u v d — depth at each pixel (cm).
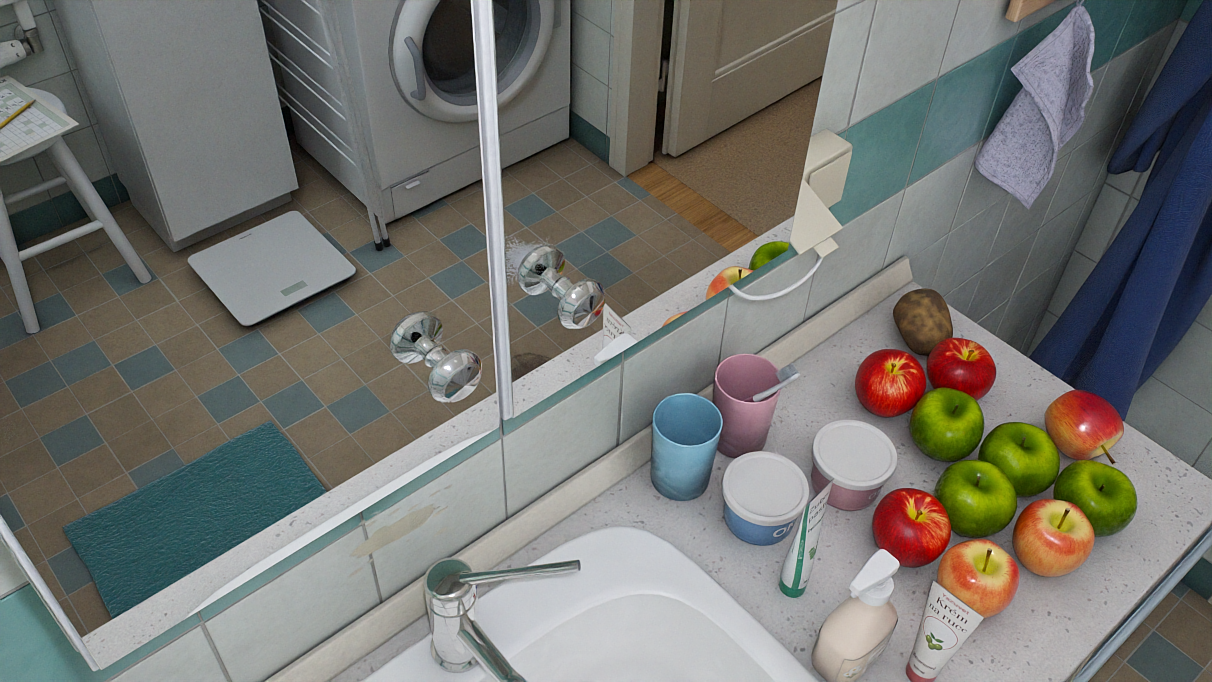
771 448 120.4
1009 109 131.2
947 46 114.5
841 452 113.3
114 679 82.9
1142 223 161.1
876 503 115.6
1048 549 105.4
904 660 102.9
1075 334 178.9
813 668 102.1
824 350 131.2
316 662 98.8
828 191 107.0
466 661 99.0
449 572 92.2
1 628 72.1
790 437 121.6
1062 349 182.2
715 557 110.3
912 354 131.1
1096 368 175.6
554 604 104.5
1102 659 165.4
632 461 117.1
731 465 111.5
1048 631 105.4
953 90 121.4
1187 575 204.0
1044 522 106.1
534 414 101.5
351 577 96.7
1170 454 121.3
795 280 122.5
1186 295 172.7
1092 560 111.3
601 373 105.5
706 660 107.0
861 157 115.9
